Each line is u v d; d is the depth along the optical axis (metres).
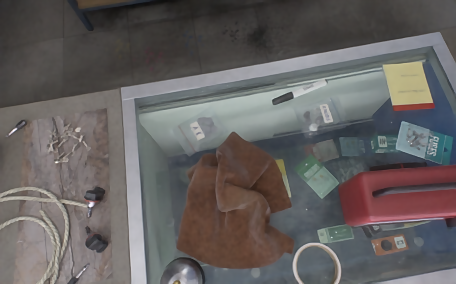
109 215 0.652
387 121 1.061
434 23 1.898
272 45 1.883
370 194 0.520
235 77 0.761
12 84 1.843
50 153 0.705
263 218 0.597
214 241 0.619
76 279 0.604
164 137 0.961
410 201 0.514
